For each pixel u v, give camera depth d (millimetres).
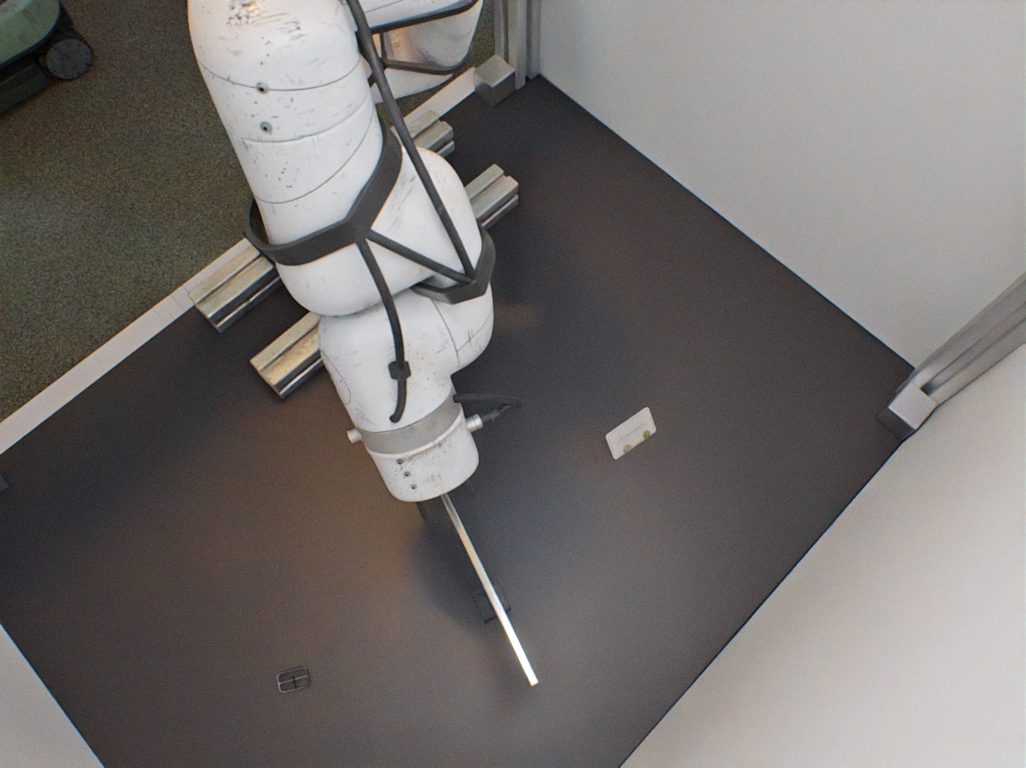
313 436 843
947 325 795
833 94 706
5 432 846
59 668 756
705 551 800
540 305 902
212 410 853
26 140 2044
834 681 383
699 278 915
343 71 397
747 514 814
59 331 1843
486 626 772
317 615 775
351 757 729
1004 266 695
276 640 766
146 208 1968
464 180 964
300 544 801
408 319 539
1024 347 668
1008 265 691
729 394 863
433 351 550
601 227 940
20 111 2079
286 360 831
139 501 816
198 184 1995
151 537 803
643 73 876
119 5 2217
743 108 800
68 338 1836
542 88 1017
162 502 816
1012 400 543
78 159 2022
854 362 877
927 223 726
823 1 649
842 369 874
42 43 1976
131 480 824
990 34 567
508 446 840
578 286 911
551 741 735
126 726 737
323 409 854
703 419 852
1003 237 676
